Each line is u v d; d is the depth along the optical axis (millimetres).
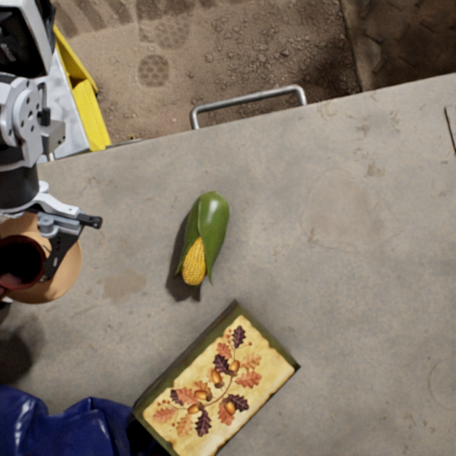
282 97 1488
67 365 768
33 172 456
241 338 666
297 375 768
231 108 1485
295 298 777
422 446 761
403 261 782
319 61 1497
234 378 662
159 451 759
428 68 1491
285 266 780
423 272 781
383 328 774
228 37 1502
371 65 1491
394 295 778
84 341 770
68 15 1504
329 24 1506
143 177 790
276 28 1504
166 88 1489
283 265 780
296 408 764
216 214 727
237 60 1496
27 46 432
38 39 419
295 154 794
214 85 1490
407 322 775
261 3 1510
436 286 779
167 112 1483
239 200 788
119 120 1481
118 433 716
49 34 463
